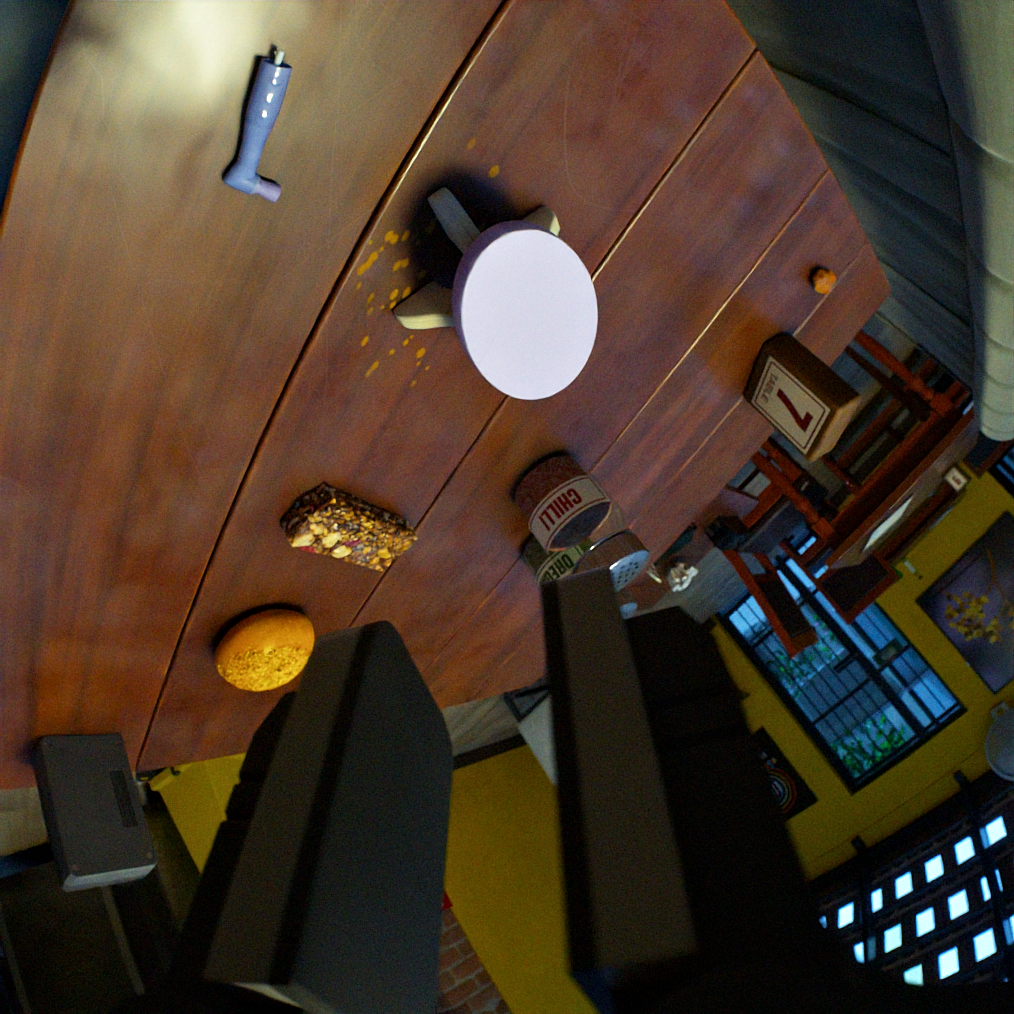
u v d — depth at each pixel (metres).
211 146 0.187
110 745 0.402
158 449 0.267
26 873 1.863
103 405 0.234
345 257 0.251
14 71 0.297
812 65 0.532
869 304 0.564
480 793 3.994
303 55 0.180
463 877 3.398
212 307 0.233
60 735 0.377
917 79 0.397
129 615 0.333
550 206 0.286
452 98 0.220
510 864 3.653
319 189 0.221
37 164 0.156
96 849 0.335
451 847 3.528
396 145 0.224
